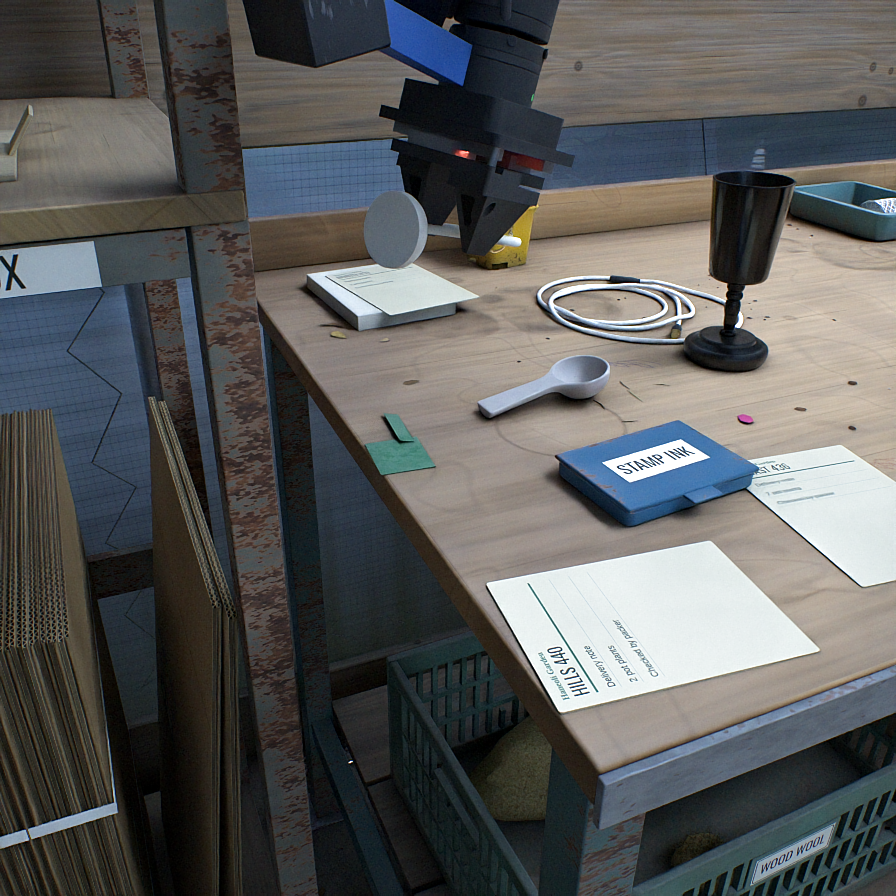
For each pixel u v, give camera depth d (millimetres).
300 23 407
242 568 614
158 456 946
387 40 432
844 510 570
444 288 917
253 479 586
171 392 1017
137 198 477
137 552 1111
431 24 465
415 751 1058
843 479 605
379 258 536
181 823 1020
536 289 969
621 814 397
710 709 417
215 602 676
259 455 579
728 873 870
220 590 685
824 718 432
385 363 784
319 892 1300
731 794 1161
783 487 596
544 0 481
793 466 621
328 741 1277
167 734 1099
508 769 1087
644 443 618
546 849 513
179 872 1091
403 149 521
